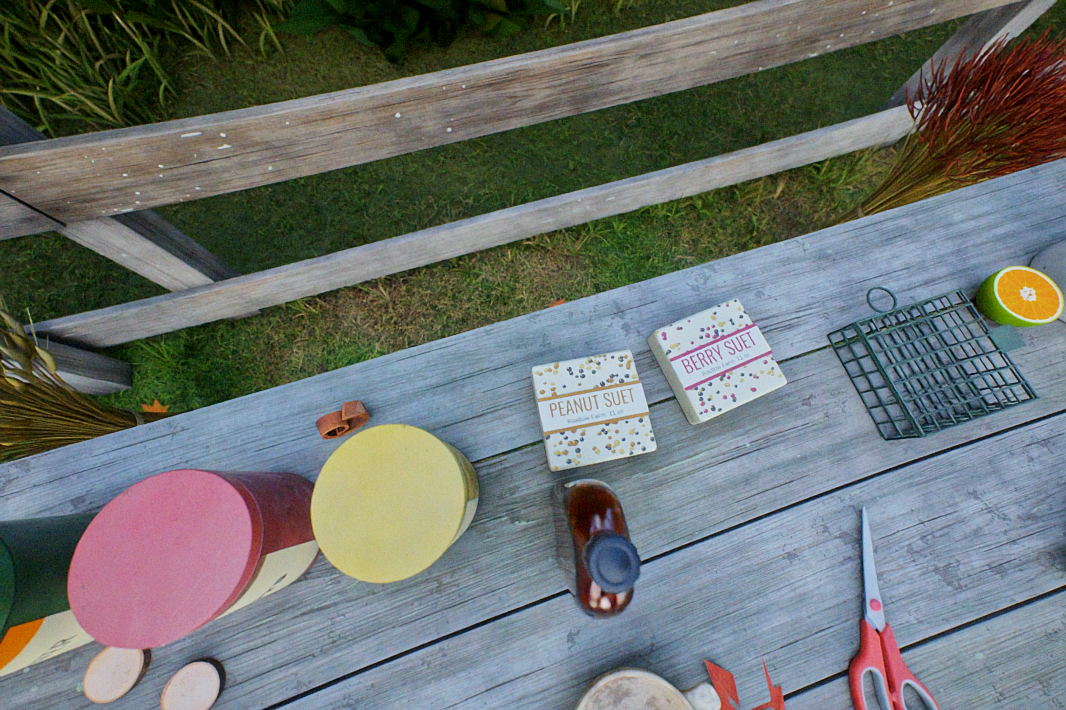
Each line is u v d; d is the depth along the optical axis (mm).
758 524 445
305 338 1238
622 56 796
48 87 1318
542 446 458
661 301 513
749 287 524
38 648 324
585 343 494
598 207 1261
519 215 1171
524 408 469
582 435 429
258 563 314
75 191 718
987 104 809
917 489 462
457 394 470
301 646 396
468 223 1140
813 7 842
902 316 522
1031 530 456
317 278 1143
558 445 426
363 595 410
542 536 432
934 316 514
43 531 337
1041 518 460
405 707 386
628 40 771
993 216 569
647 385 483
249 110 689
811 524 447
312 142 758
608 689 381
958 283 538
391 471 320
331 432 433
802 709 400
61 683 383
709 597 423
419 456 324
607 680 354
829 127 1289
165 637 284
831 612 424
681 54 836
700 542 438
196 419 450
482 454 453
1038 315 487
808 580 431
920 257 547
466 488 341
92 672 380
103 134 662
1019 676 417
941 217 565
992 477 470
